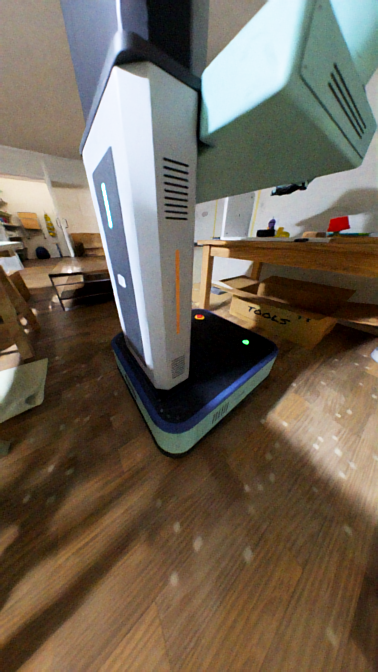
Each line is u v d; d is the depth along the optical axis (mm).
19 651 250
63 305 1401
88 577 304
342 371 760
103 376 740
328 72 157
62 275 1252
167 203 231
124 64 165
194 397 431
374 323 685
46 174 2215
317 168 308
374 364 800
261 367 532
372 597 286
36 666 242
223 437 514
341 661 243
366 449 484
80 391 669
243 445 494
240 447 490
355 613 274
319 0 121
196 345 635
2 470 444
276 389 673
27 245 4509
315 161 279
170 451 418
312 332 869
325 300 1066
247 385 522
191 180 238
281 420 560
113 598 287
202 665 242
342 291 1073
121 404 616
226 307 1441
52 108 1739
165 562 318
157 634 261
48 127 2042
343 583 298
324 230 1108
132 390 523
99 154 268
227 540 341
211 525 358
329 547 332
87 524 360
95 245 3233
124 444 498
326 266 599
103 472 439
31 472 440
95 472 439
